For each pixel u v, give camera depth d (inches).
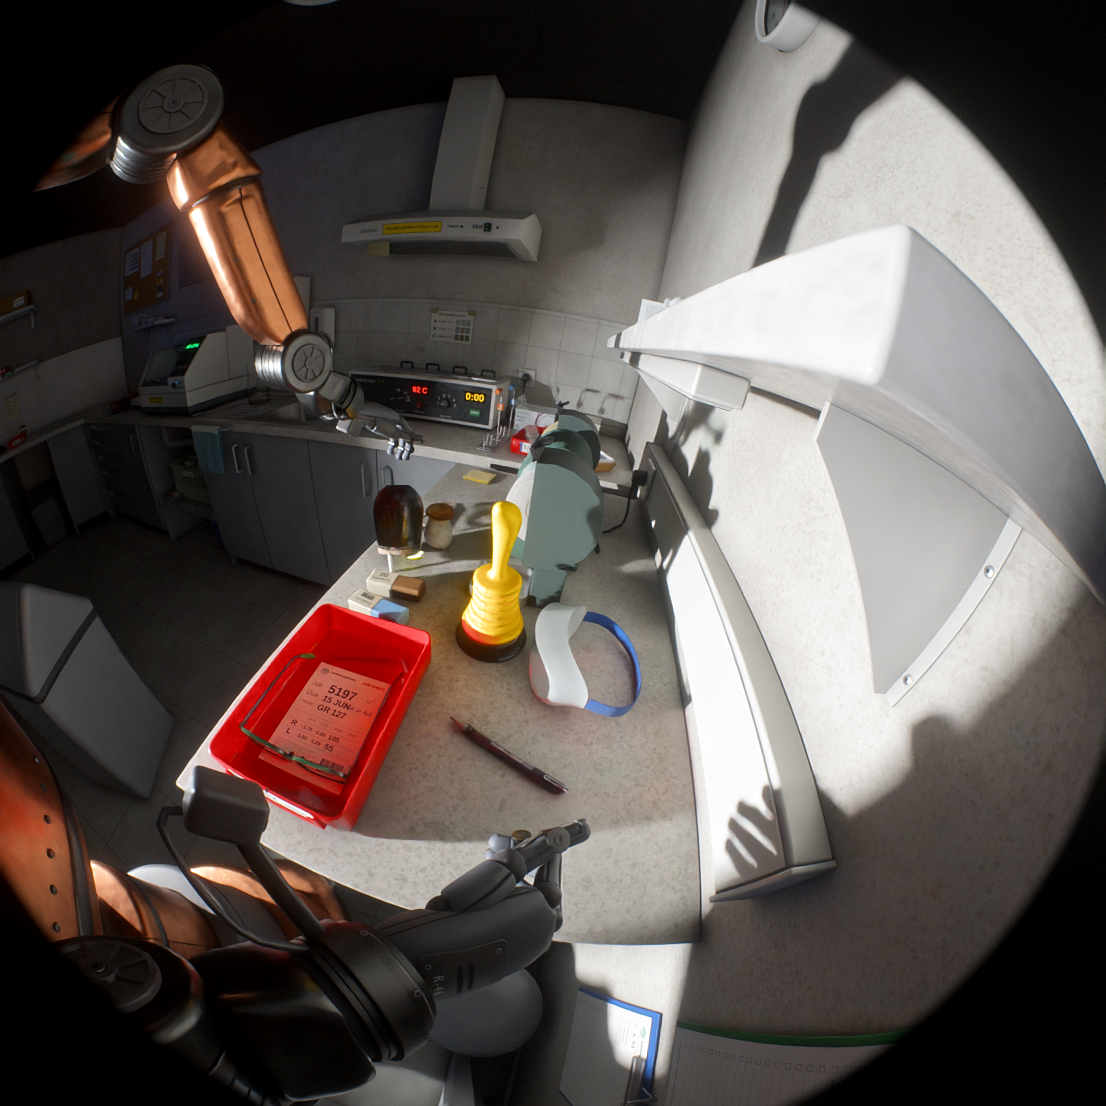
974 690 3.50
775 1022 2.97
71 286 35.82
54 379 45.55
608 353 57.11
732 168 17.46
